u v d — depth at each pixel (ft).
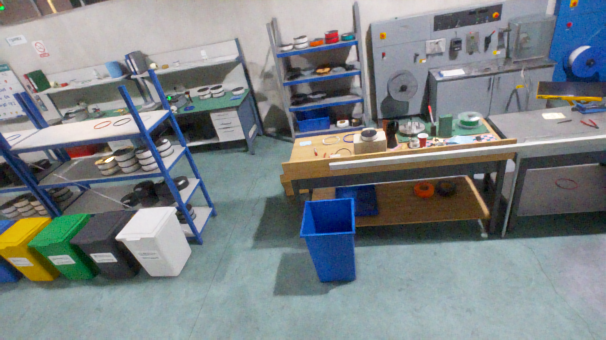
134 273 10.584
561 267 8.097
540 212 8.886
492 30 13.789
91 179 10.158
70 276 10.922
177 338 8.431
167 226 9.846
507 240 9.093
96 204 11.471
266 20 14.952
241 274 9.867
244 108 16.186
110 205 11.231
